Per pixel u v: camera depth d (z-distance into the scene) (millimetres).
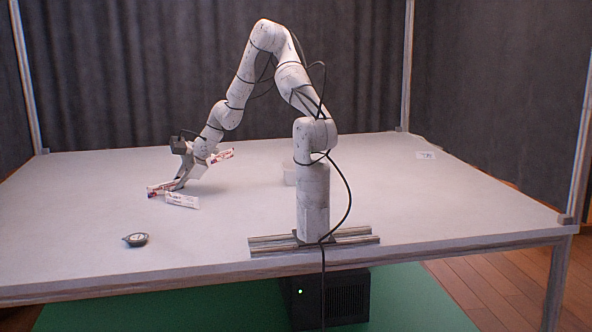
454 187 1744
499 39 1771
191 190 1763
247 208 1585
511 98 1723
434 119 2308
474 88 1942
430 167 1981
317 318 2004
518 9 1647
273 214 1533
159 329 2036
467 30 1958
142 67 2301
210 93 2393
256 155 2203
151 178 1906
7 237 1399
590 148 1348
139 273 1197
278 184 1811
